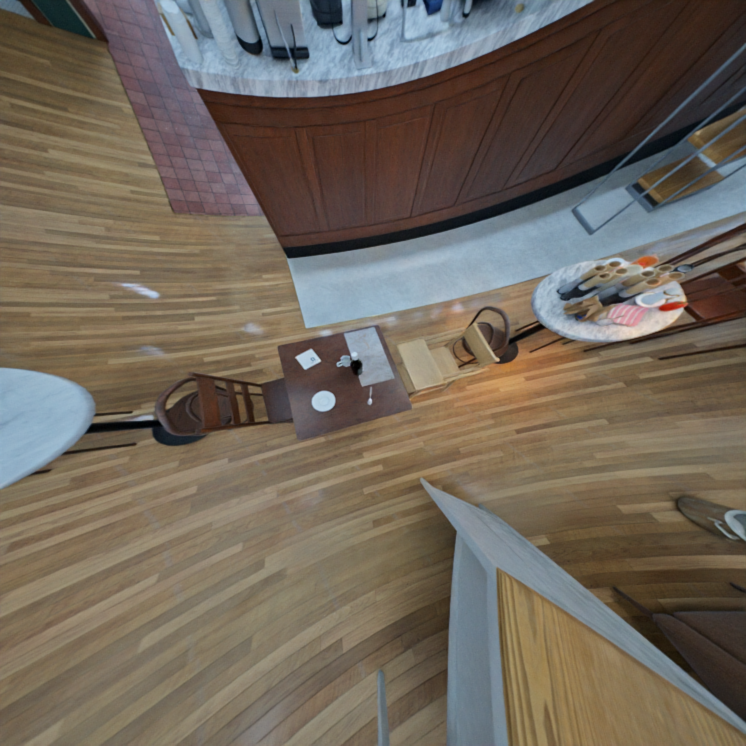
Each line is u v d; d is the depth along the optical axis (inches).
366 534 57.17
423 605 54.14
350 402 39.71
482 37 60.06
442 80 61.73
